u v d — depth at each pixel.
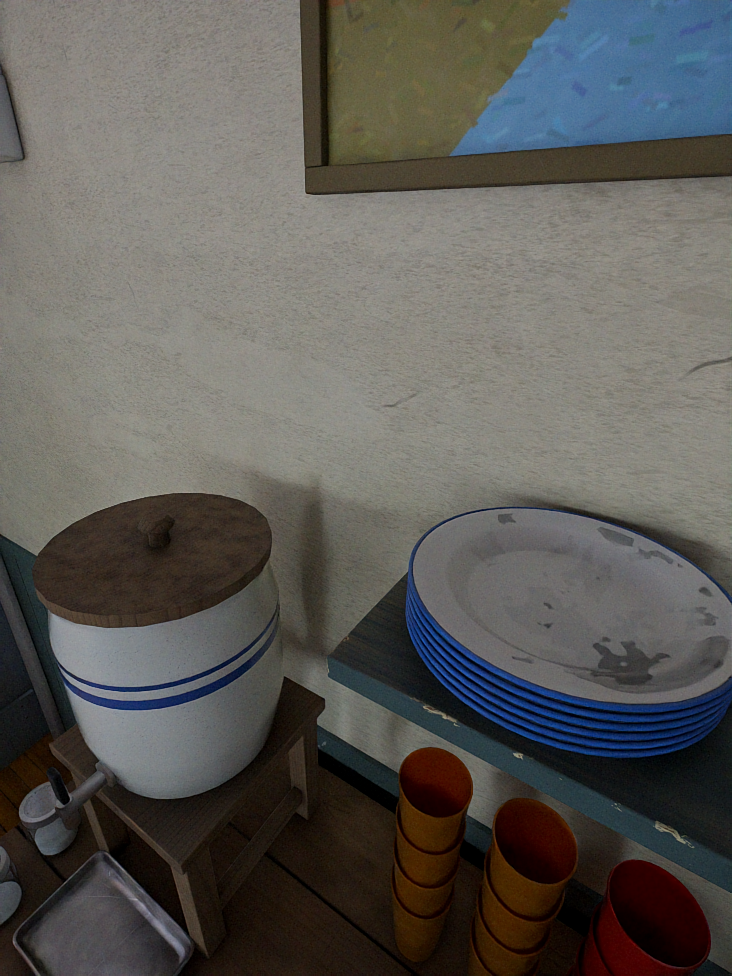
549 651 0.334
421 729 0.720
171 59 0.539
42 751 1.840
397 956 0.624
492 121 0.391
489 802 0.697
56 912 0.658
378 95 0.430
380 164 0.441
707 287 0.363
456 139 0.409
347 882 0.696
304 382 0.602
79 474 1.014
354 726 0.808
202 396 0.715
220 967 0.612
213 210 0.582
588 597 0.386
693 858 0.266
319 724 0.864
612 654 0.332
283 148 0.505
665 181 0.354
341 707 0.809
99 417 0.890
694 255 0.360
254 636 0.518
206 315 0.651
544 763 0.303
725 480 0.400
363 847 0.737
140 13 0.539
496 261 0.434
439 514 0.565
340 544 0.671
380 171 0.443
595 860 0.628
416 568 0.384
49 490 1.123
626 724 0.277
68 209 0.726
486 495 0.523
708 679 0.290
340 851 0.731
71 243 0.751
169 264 0.654
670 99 0.331
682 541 0.435
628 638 0.346
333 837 0.748
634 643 0.342
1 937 0.636
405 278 0.485
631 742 0.284
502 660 0.301
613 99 0.347
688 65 0.321
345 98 0.446
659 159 0.338
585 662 0.325
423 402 0.524
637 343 0.399
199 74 0.527
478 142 0.402
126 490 0.933
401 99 0.421
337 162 0.471
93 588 0.461
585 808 0.294
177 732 0.497
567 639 0.344
